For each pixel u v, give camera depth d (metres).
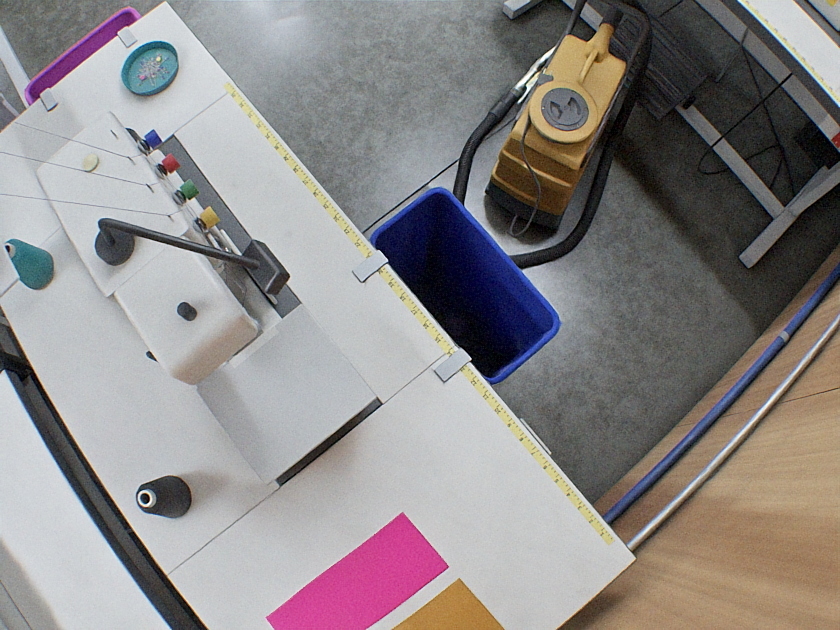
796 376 1.137
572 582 0.888
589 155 1.525
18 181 1.022
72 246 0.995
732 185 1.854
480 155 1.860
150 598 0.878
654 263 1.794
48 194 0.729
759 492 0.871
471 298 1.323
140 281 0.705
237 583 0.882
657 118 1.822
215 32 1.957
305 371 0.859
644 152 1.872
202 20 1.970
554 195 1.614
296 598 0.878
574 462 1.669
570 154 1.496
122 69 1.047
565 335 1.745
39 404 1.357
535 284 1.776
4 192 1.018
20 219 1.006
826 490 0.695
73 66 1.200
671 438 1.603
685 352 1.737
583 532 0.905
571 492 0.918
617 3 1.514
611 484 1.656
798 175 1.869
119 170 0.735
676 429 1.643
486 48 1.945
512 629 0.871
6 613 0.852
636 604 0.869
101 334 0.963
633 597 0.902
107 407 0.937
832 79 1.091
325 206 1.012
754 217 1.832
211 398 0.849
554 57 1.561
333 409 0.849
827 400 0.934
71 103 1.057
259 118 1.046
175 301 0.704
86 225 0.719
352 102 1.896
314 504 0.911
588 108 1.475
